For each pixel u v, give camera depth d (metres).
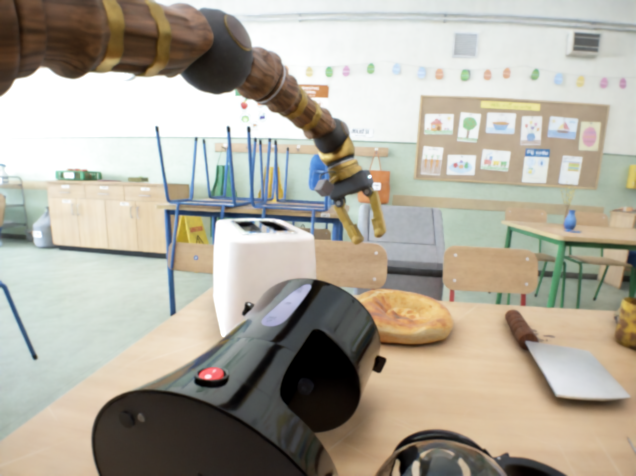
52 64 0.209
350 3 3.226
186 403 0.179
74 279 2.718
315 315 0.338
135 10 0.241
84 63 0.217
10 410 1.142
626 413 0.400
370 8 3.215
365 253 1.085
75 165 3.927
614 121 3.143
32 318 1.927
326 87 3.414
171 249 1.884
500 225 3.482
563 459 0.329
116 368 0.464
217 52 0.331
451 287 1.098
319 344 0.323
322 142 0.605
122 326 1.918
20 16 0.161
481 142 3.334
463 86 3.259
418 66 3.272
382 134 3.445
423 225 1.279
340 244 1.094
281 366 0.243
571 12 2.998
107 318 2.011
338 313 0.362
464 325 0.677
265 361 0.242
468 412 0.407
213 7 3.382
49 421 0.348
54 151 3.925
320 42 3.334
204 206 1.879
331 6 3.252
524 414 0.403
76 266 3.108
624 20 2.948
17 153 3.995
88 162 3.898
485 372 0.501
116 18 0.222
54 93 3.777
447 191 3.480
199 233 3.220
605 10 2.953
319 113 0.537
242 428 0.172
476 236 3.535
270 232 0.561
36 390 1.274
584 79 3.090
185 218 3.079
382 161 3.499
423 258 1.203
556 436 0.363
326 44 3.332
